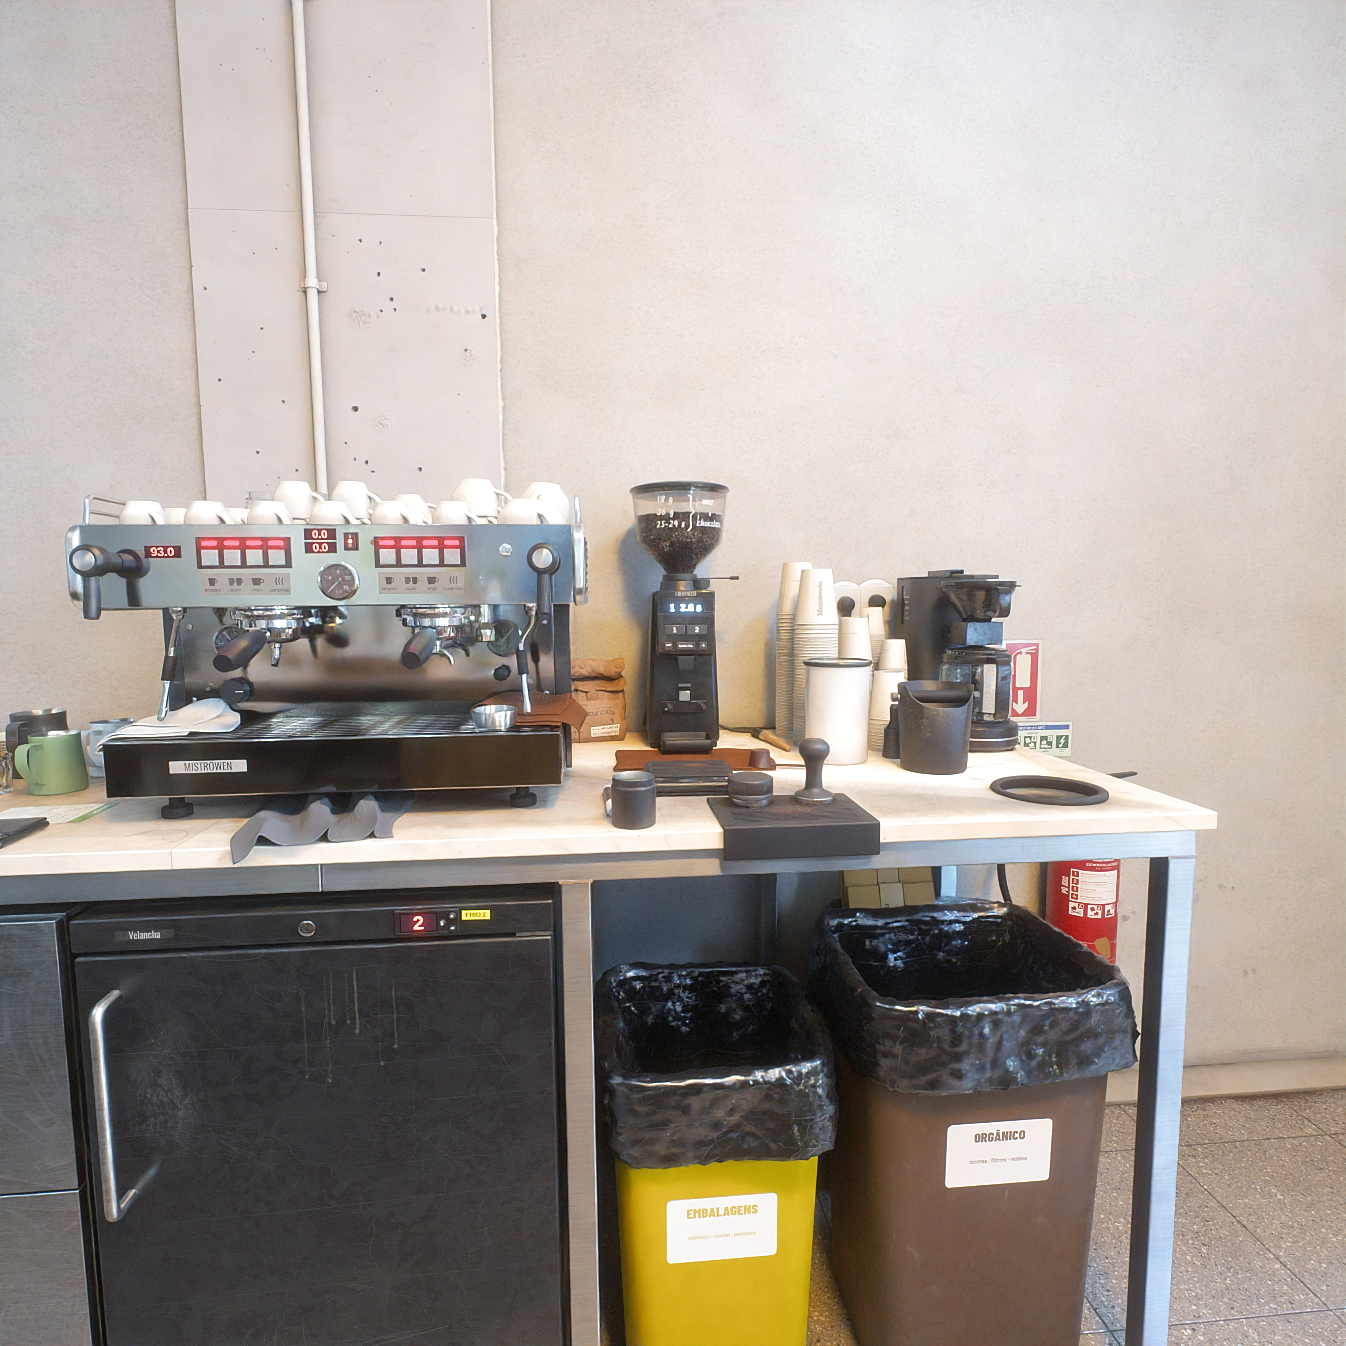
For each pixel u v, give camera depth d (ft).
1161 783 6.325
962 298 5.811
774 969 4.553
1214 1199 5.182
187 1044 3.274
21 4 5.086
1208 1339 4.209
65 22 5.118
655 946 6.076
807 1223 3.756
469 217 5.410
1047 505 6.020
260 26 5.181
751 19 5.493
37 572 5.421
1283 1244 4.818
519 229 5.489
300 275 5.343
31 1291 3.348
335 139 5.286
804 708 5.123
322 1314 3.440
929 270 5.770
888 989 4.581
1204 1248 4.795
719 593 5.858
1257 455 6.133
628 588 5.794
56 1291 3.357
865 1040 3.711
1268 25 5.821
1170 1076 3.703
